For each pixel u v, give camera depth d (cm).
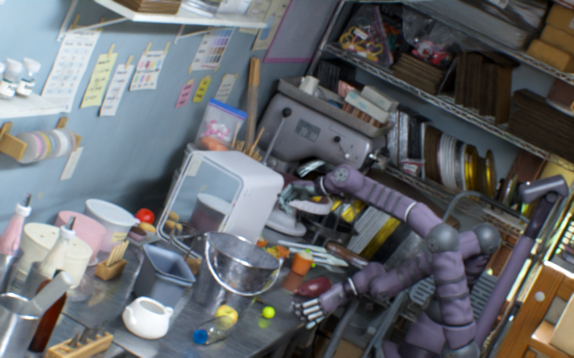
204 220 467.8
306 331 587.8
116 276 421.0
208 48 506.0
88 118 437.9
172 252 419.6
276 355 470.7
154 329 381.7
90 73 422.6
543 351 238.7
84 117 434.6
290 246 538.3
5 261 360.1
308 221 587.6
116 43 429.4
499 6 602.5
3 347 324.2
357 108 588.5
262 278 425.7
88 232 414.6
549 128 601.2
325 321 627.4
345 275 533.4
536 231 421.4
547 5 601.9
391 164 678.9
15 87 346.7
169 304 404.1
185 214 470.9
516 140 659.8
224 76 537.1
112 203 494.0
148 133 492.7
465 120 666.2
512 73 657.6
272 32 565.3
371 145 581.1
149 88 470.2
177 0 397.4
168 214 473.7
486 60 621.5
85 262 392.2
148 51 456.0
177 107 505.6
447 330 405.7
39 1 370.3
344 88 629.2
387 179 644.9
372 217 629.2
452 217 654.1
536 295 253.9
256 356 412.6
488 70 610.7
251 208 474.2
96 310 387.8
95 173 465.6
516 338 255.8
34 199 430.3
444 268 401.7
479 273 431.0
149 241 461.9
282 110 578.1
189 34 471.1
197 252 469.2
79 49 406.9
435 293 444.4
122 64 441.6
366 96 587.2
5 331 323.2
